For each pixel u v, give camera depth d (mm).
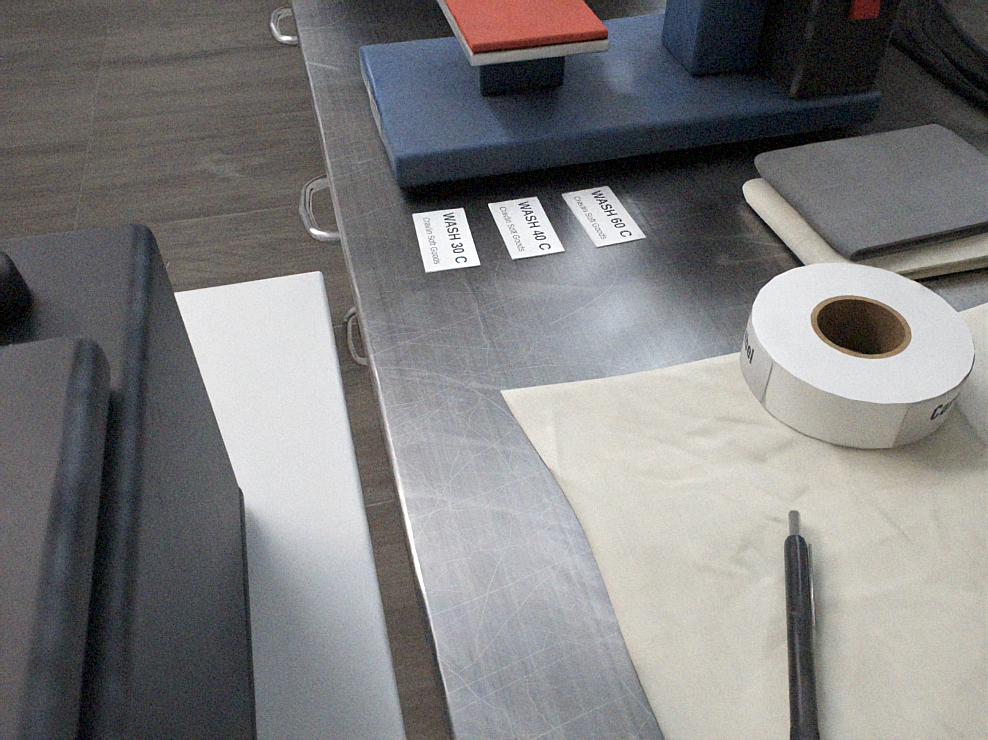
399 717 313
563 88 599
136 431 213
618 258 509
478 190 561
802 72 571
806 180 521
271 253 1817
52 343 206
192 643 227
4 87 2358
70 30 2626
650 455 399
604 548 362
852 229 486
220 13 2720
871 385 385
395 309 475
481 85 586
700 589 348
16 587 158
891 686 319
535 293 485
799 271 445
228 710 259
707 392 428
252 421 416
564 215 541
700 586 349
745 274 497
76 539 170
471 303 479
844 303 430
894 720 310
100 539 187
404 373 439
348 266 507
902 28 741
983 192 514
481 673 324
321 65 693
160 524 215
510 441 406
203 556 262
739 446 403
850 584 350
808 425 402
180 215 1918
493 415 418
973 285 490
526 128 559
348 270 516
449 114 573
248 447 404
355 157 591
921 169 530
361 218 539
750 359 421
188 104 2289
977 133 613
